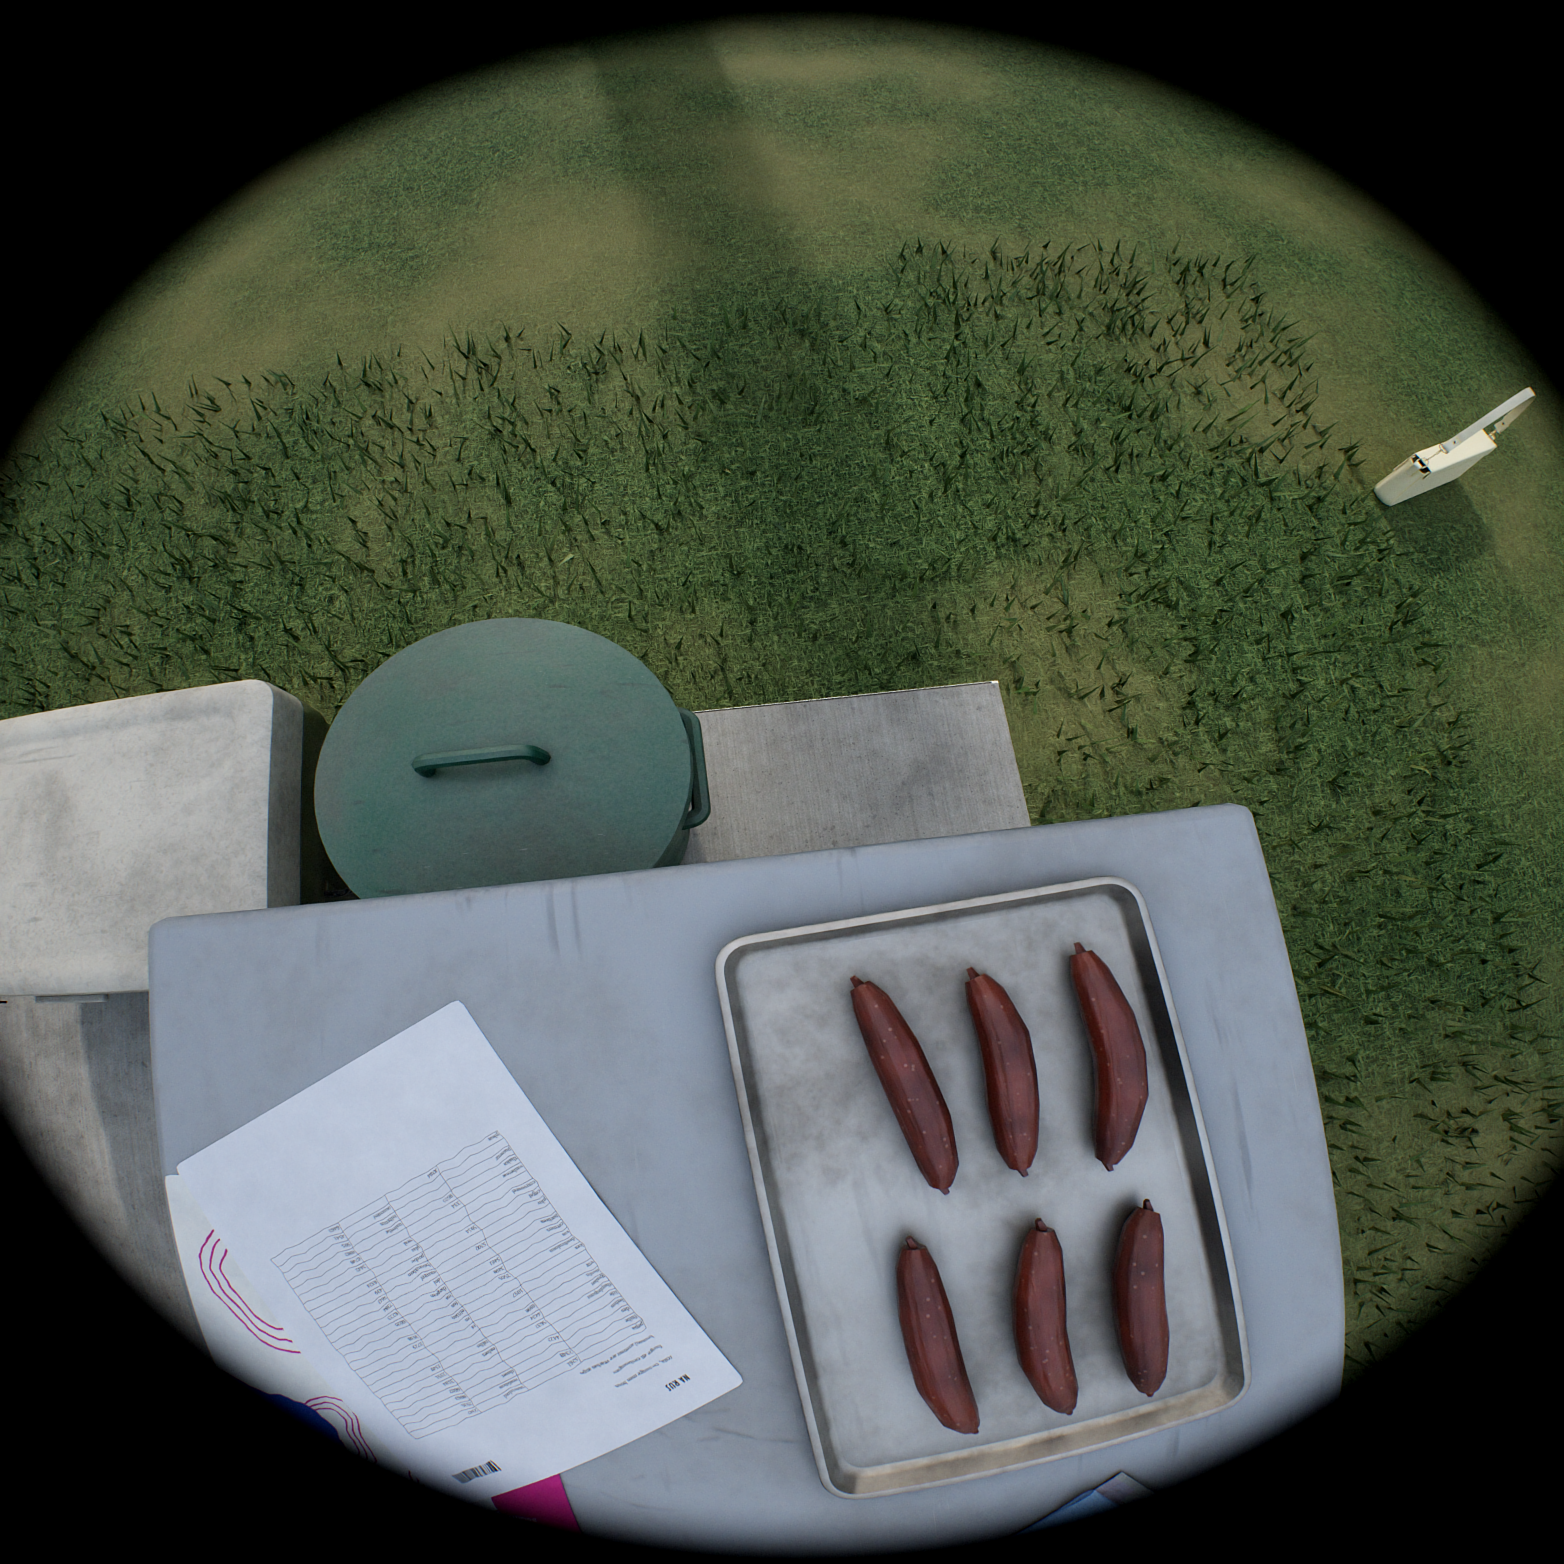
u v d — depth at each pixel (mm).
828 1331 412
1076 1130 445
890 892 482
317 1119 437
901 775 1266
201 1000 453
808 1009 461
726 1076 451
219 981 457
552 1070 450
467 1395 395
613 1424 394
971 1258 425
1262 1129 447
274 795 850
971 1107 448
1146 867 489
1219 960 474
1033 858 489
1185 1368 406
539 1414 393
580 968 466
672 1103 447
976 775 1269
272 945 464
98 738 849
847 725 1287
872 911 479
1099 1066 435
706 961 469
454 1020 455
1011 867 488
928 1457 391
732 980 458
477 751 736
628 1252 422
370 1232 420
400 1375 396
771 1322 414
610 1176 435
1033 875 486
